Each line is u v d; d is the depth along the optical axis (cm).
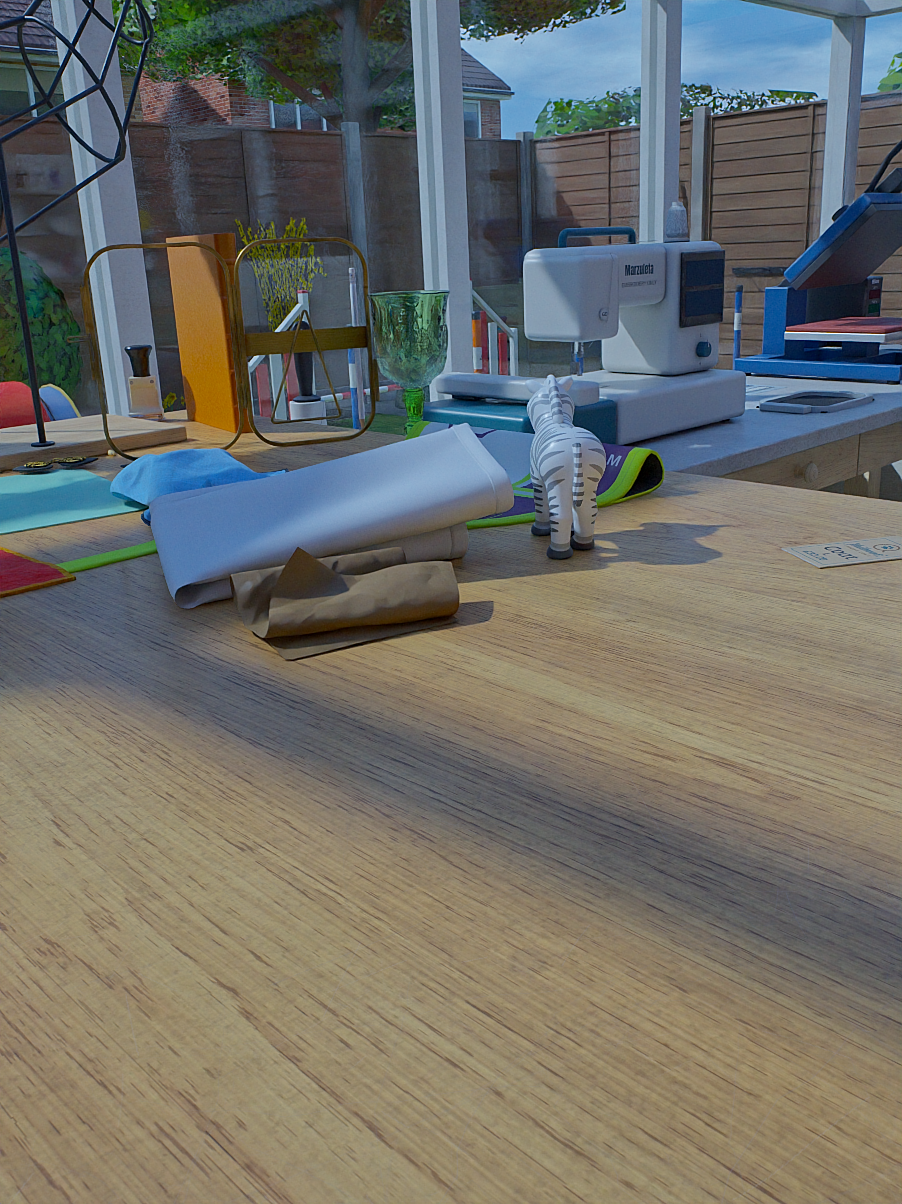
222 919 36.1
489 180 876.6
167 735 50.2
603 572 71.9
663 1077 28.4
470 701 52.5
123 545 84.2
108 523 91.5
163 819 42.7
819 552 73.7
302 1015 31.4
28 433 130.4
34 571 76.2
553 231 896.2
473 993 32.0
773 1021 30.3
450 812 42.2
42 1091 28.9
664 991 31.7
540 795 43.2
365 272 122.3
